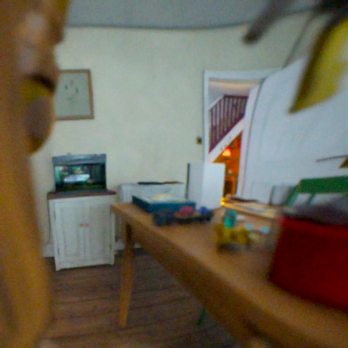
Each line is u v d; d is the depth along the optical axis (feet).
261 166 5.385
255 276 0.723
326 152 4.016
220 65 4.722
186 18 4.049
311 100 0.650
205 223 1.593
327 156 4.006
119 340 3.074
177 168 5.962
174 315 3.438
